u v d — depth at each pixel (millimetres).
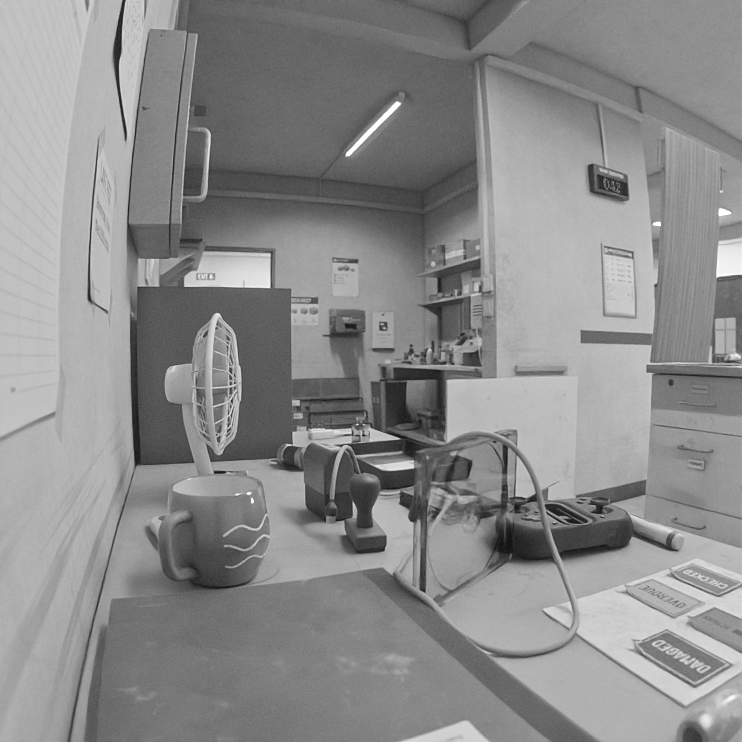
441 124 4012
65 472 302
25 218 206
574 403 2790
